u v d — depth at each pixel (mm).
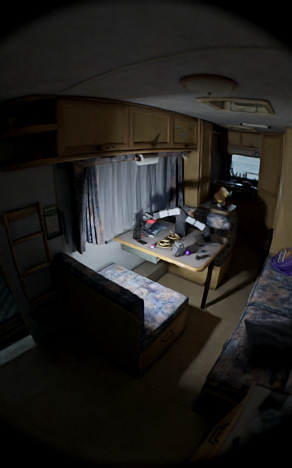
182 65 643
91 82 870
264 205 3039
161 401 1212
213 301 2244
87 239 1891
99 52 515
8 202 1260
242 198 3579
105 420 1053
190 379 1379
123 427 1005
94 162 1535
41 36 332
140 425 1023
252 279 2557
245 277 2612
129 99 1368
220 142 3729
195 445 830
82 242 1715
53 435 866
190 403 1172
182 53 520
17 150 1203
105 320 1385
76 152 1261
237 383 906
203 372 1428
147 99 1374
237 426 458
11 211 1294
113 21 322
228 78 709
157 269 2583
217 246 1958
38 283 1602
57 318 1835
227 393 926
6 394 1089
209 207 2709
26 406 1043
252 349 1031
